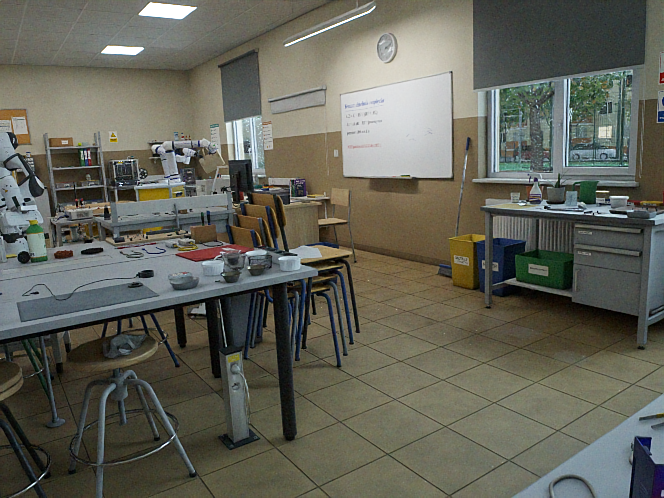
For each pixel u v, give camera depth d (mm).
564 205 3537
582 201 3561
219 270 2007
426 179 5212
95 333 3653
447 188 4994
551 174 4187
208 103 9636
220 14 6385
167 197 6265
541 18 3900
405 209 5538
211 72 9316
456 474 1873
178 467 1998
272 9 6295
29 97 8744
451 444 2069
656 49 3280
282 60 7196
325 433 2202
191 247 2663
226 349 2123
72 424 2364
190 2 5819
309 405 2458
